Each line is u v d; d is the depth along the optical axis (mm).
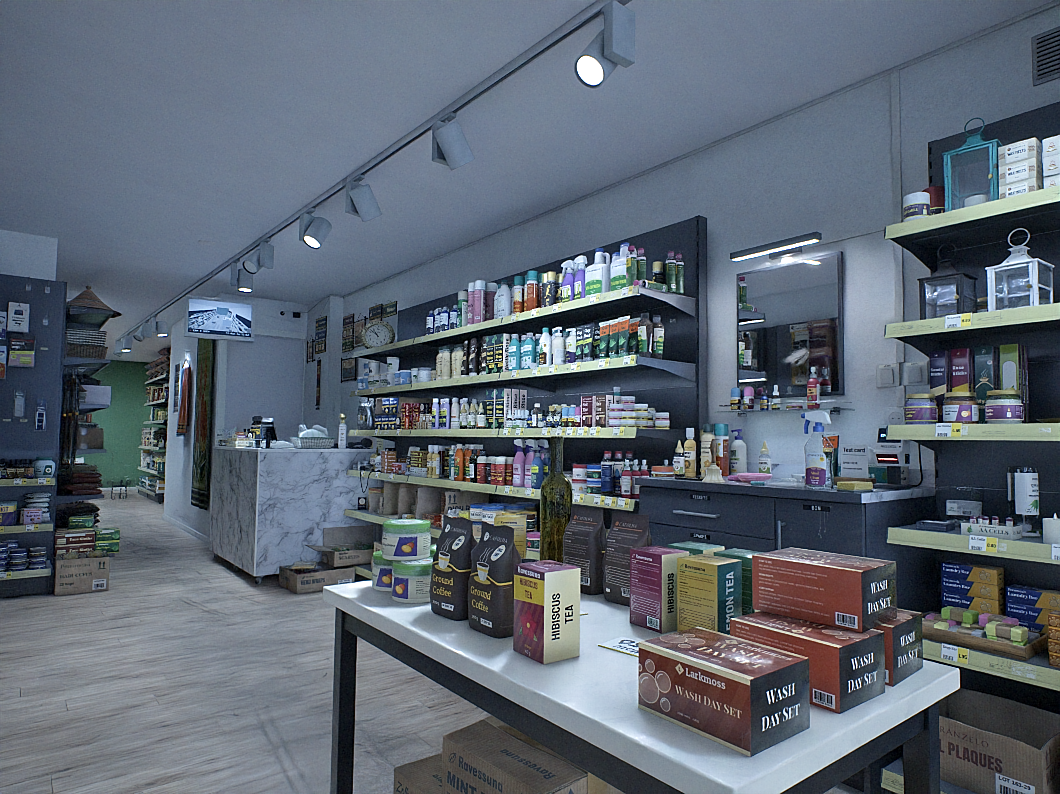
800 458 2698
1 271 4546
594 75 2084
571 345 3183
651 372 3205
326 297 6561
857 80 2556
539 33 2284
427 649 1020
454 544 1142
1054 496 1949
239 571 5125
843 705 756
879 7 2127
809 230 2712
